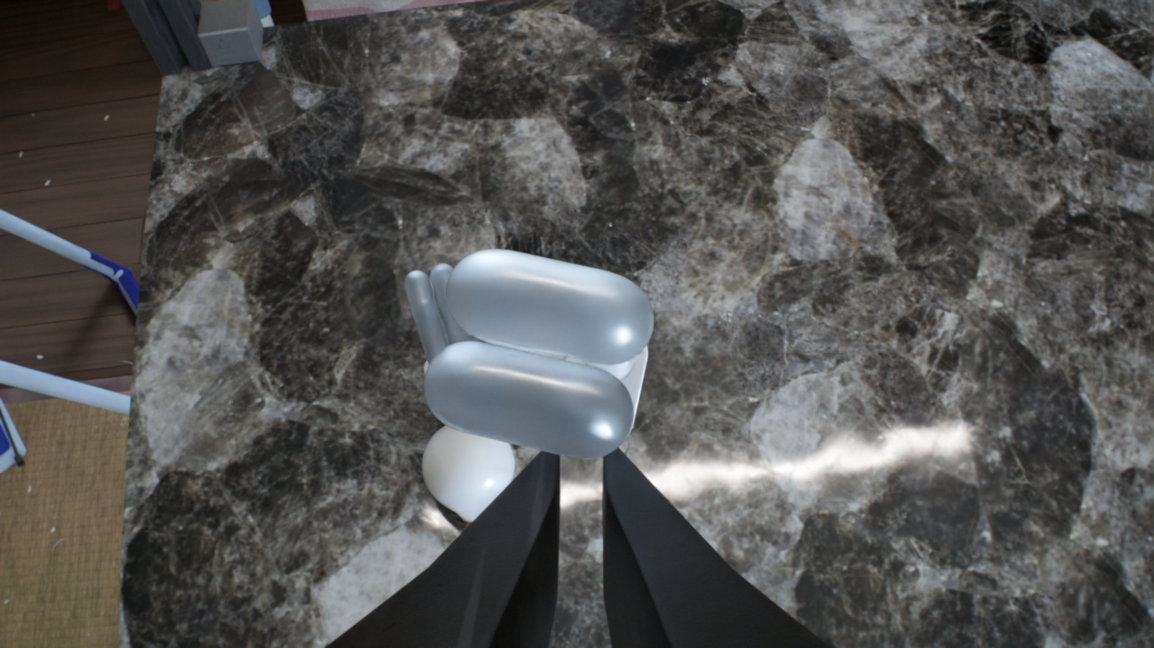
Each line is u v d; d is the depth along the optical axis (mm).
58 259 1507
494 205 592
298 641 460
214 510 493
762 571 481
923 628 466
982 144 624
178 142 616
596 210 591
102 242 1524
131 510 492
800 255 577
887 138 624
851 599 474
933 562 483
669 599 83
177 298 557
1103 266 577
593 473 507
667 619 79
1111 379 537
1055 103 645
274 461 507
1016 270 574
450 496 460
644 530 97
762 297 562
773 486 504
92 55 1737
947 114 636
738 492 502
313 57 654
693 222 588
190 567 477
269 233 580
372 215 588
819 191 601
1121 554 484
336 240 578
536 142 617
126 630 460
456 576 87
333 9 825
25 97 1685
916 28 678
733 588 85
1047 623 466
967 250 581
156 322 549
